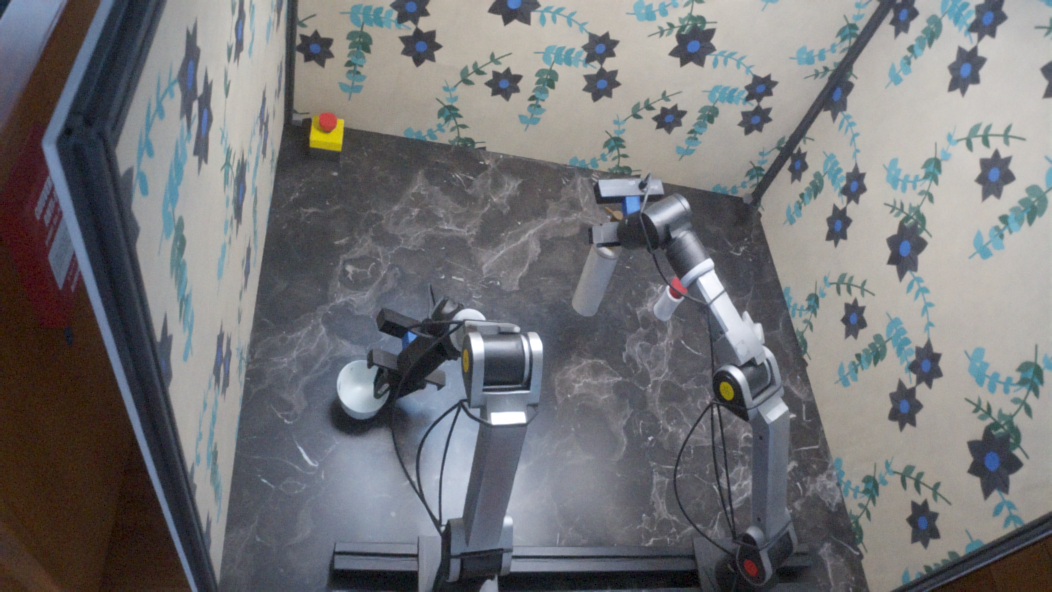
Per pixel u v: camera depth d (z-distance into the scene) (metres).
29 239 1.017
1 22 1.049
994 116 1.181
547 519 1.250
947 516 1.209
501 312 1.454
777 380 1.075
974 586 1.872
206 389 0.805
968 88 1.239
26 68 1.019
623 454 1.367
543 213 1.634
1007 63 1.161
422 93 1.540
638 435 1.399
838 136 1.585
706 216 1.804
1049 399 1.044
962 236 1.232
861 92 1.519
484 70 1.509
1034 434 1.063
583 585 1.206
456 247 1.506
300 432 1.195
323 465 1.178
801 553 1.329
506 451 0.881
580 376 1.431
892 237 1.401
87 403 1.465
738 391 1.037
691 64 1.543
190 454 0.728
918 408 1.299
